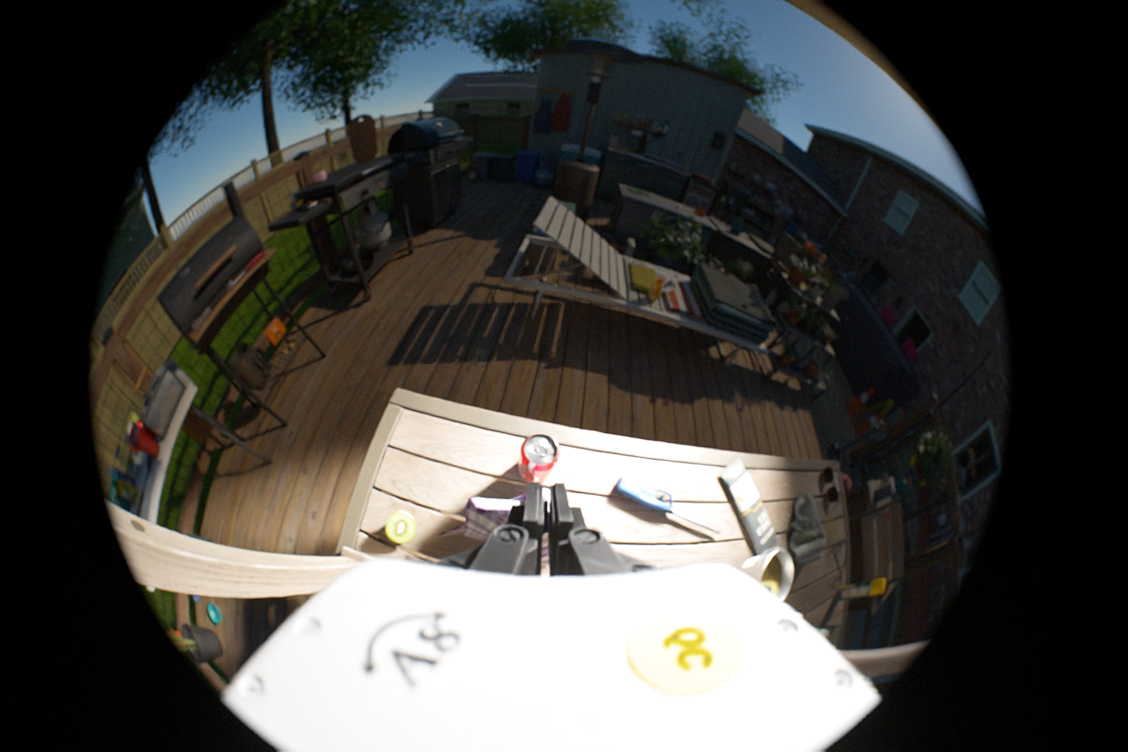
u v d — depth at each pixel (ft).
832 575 1.067
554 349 5.341
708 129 8.235
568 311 6.071
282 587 0.381
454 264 6.635
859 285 13.772
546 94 8.468
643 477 1.621
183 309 0.923
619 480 1.541
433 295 5.806
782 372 5.307
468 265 6.672
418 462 1.465
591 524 1.412
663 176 9.989
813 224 17.393
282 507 2.567
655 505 1.454
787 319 5.216
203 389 3.868
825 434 5.190
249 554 0.330
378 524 1.192
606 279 4.632
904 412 8.004
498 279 6.438
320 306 5.169
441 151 5.724
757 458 1.793
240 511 2.115
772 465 1.766
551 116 9.452
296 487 2.858
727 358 6.117
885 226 8.234
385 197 13.209
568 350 5.379
